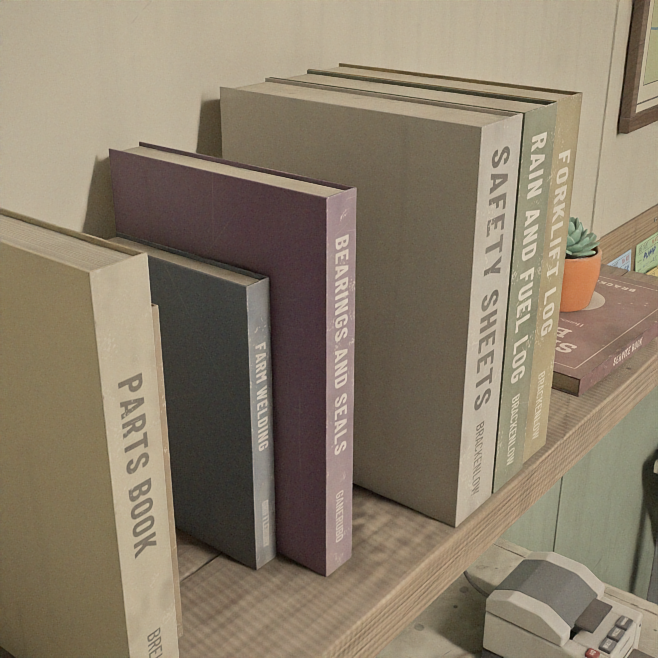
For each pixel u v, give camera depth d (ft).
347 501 2.216
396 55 3.116
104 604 1.674
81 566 1.683
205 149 2.539
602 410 3.023
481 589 4.359
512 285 2.312
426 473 2.411
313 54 2.788
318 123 2.273
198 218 2.112
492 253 2.185
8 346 1.600
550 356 2.644
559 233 2.480
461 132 2.036
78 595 1.724
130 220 2.265
